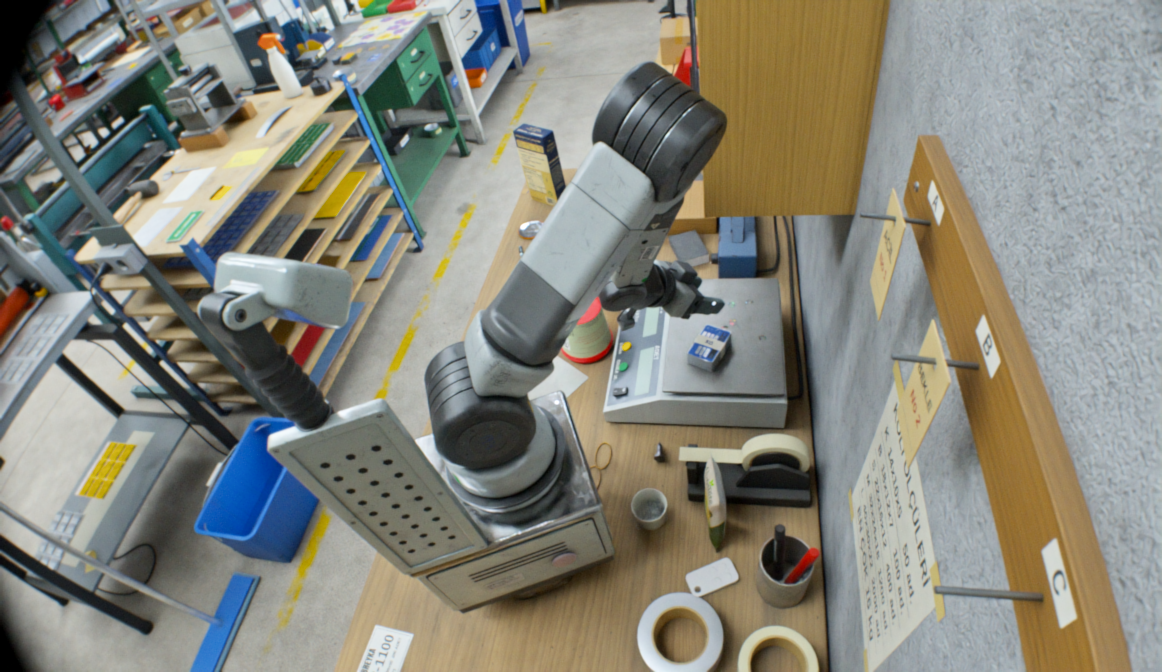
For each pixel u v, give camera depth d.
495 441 0.660
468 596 0.806
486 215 3.120
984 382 0.308
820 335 0.996
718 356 1.029
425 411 2.293
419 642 0.889
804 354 1.163
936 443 0.424
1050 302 0.265
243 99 2.209
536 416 0.764
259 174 1.892
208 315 0.392
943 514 0.403
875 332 0.617
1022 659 0.273
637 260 0.754
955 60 0.377
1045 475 0.241
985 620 0.322
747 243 1.272
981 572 0.333
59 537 1.800
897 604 0.502
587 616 0.886
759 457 0.902
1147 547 0.187
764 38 0.578
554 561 0.797
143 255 1.603
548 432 0.759
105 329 1.725
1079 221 0.238
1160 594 0.176
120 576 1.512
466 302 2.683
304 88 2.358
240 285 0.419
